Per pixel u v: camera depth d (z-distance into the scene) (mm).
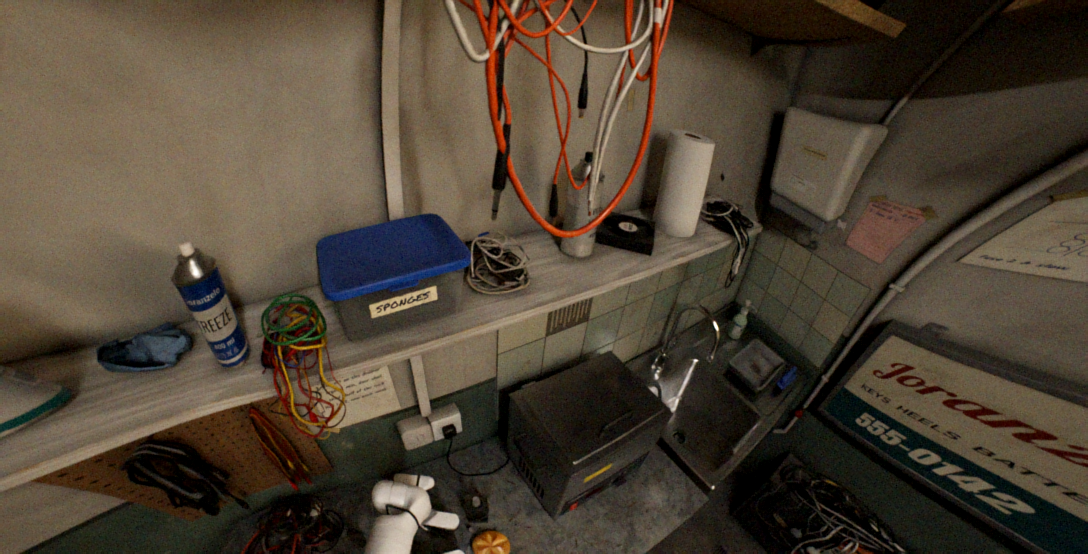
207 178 425
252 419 591
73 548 607
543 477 902
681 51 780
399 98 550
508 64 611
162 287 453
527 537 887
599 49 318
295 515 821
